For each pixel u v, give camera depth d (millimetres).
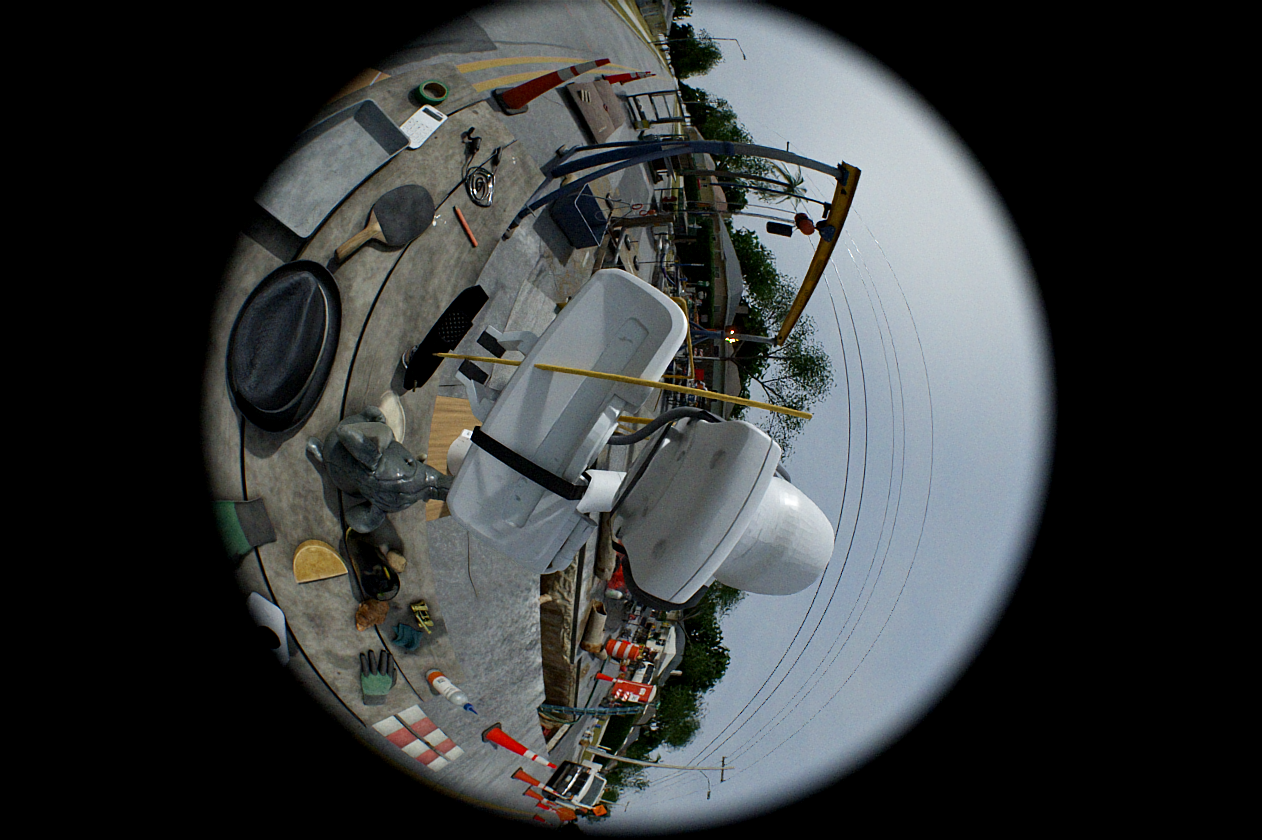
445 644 277
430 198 234
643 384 122
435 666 192
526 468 119
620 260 3412
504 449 122
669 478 106
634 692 5484
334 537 124
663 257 5680
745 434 67
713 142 834
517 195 480
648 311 140
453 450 596
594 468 3295
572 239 1971
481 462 123
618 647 4209
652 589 59
